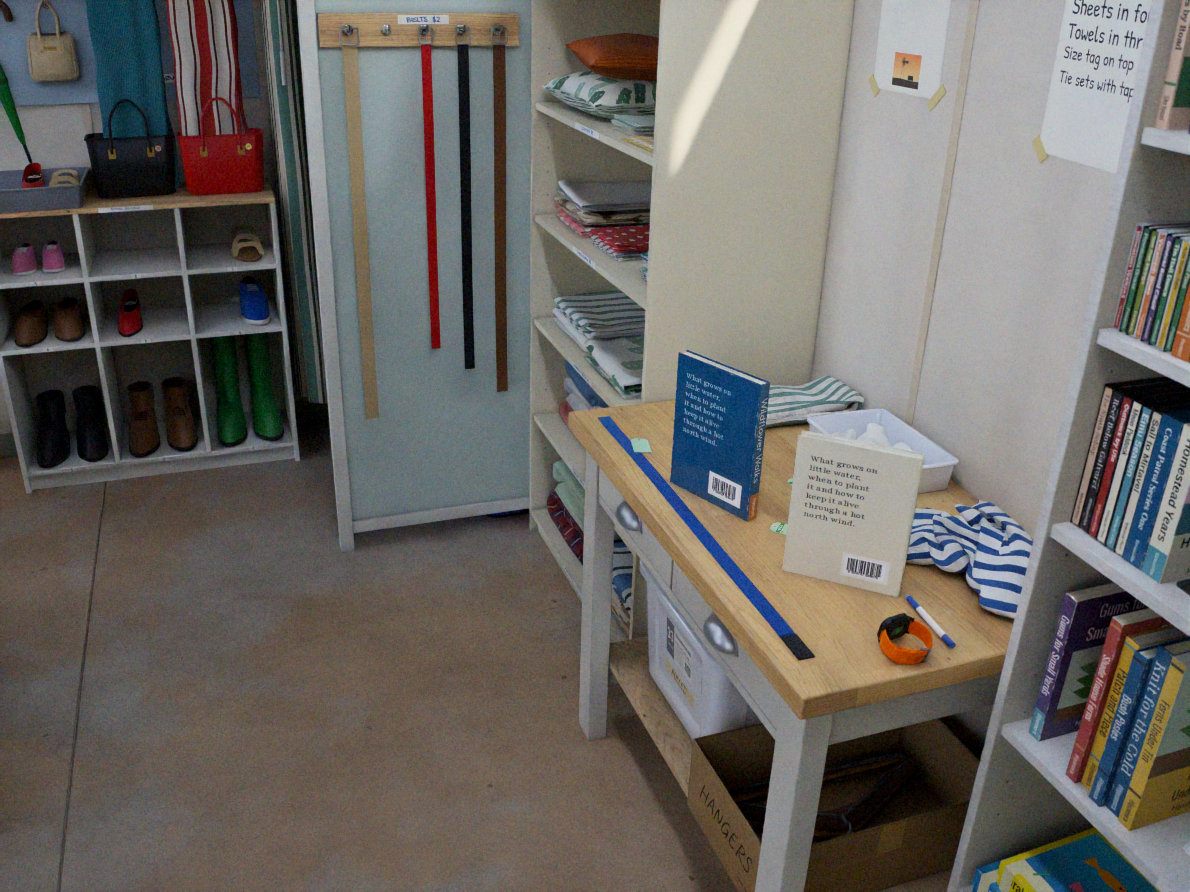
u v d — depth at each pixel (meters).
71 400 3.723
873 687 1.430
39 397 3.606
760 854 1.648
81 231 3.232
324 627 2.869
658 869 2.146
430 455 3.197
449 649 2.798
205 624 2.862
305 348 3.641
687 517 1.824
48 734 2.442
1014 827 1.595
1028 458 1.789
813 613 1.573
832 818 1.925
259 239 3.717
